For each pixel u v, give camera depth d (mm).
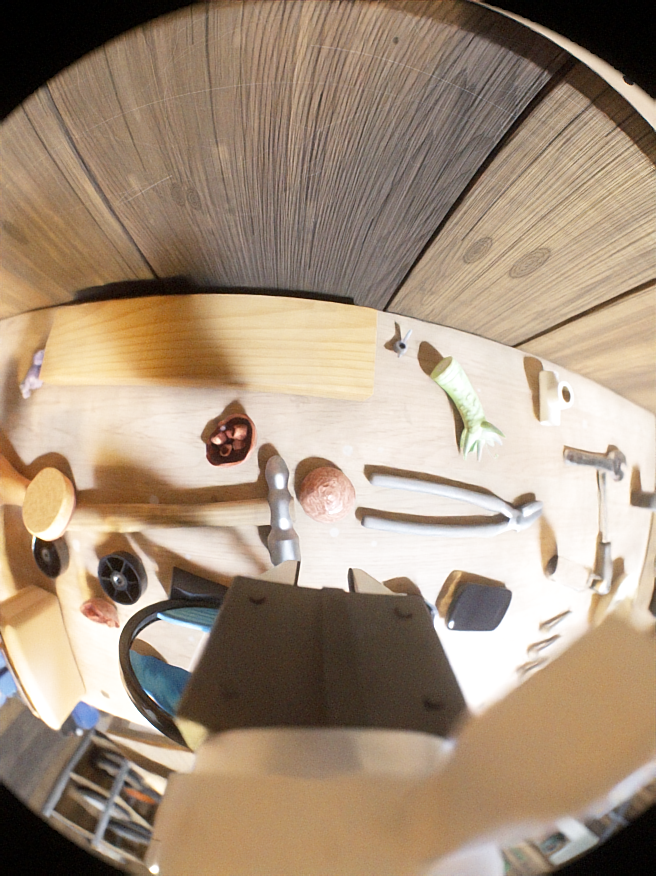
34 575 225
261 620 83
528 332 289
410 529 290
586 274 156
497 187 111
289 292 287
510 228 144
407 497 304
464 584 300
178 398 270
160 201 134
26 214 76
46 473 217
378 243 197
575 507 349
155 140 76
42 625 182
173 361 234
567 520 345
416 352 309
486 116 61
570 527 347
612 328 209
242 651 68
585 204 91
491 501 303
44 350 220
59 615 221
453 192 128
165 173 108
